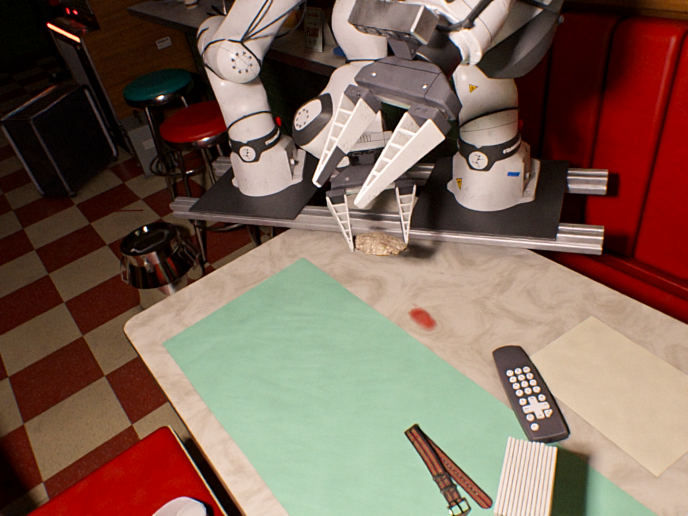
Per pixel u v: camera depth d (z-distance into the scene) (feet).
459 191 3.872
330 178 4.735
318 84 8.286
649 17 3.934
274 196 4.426
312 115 3.334
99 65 10.771
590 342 2.938
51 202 11.163
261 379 3.146
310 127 3.334
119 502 3.809
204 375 3.249
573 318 3.090
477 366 2.950
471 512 2.353
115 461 4.081
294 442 2.781
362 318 3.383
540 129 4.875
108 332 7.664
